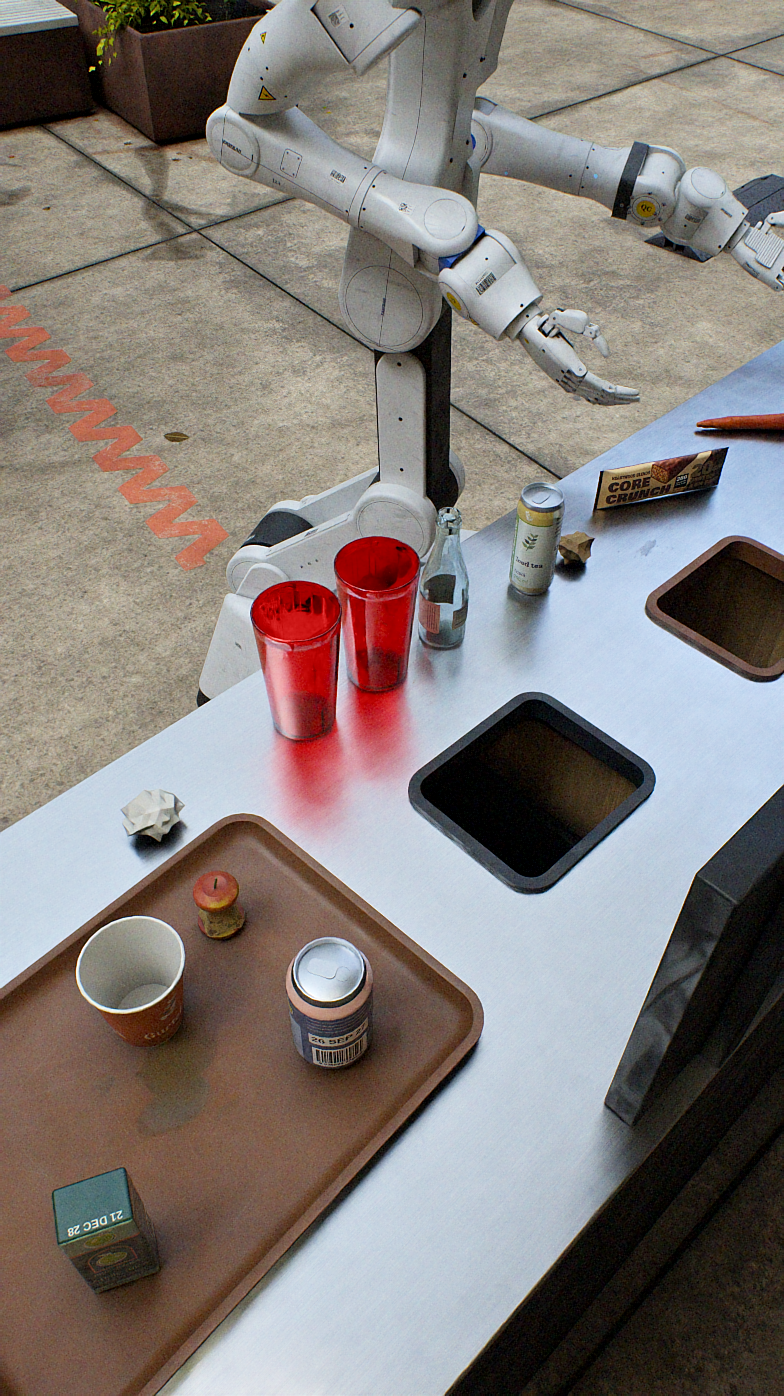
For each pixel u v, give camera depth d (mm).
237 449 3119
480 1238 766
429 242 1323
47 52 4756
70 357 3470
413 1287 743
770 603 1468
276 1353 714
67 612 2615
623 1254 1458
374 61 1169
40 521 2865
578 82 5492
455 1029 869
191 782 1051
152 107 4632
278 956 916
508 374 3442
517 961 920
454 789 1429
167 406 3274
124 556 2769
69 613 2613
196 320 3658
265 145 1341
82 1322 721
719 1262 1622
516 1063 857
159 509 2911
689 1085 847
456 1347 718
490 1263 754
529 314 1341
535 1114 828
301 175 1353
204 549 2793
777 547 1326
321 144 1346
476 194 1590
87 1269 691
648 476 1352
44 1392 693
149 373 3409
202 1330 703
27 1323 720
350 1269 750
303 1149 803
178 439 3147
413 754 1081
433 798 1402
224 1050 856
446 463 1894
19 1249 752
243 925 936
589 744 1109
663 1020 703
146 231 4150
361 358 3497
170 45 4514
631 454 1464
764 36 6118
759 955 738
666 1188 1315
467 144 1498
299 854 968
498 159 1644
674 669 1173
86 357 3472
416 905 958
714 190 1601
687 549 1320
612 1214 889
